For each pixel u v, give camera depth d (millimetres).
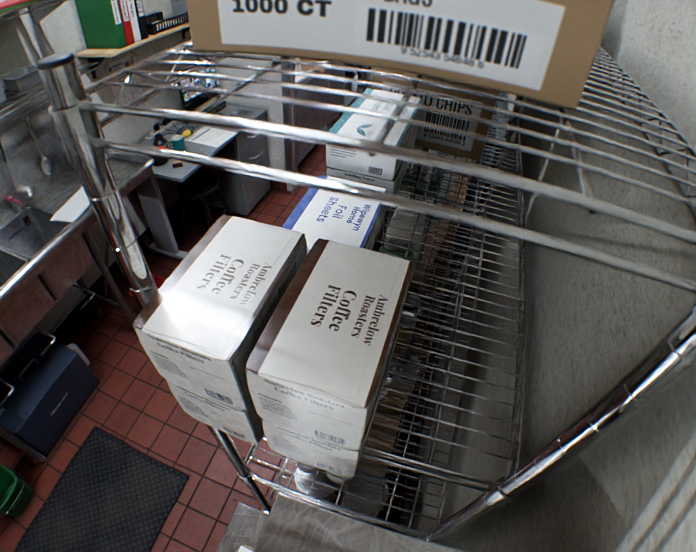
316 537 263
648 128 342
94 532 1414
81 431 1737
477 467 673
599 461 294
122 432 1766
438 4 217
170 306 329
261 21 252
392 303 348
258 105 2757
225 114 2625
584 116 564
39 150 1595
